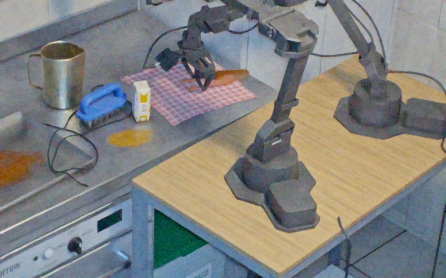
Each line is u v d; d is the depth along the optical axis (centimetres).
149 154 287.1
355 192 273.4
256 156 268.5
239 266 372.1
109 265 293.8
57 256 278.1
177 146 290.5
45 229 271.4
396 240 405.0
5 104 303.2
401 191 277.5
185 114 302.5
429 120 292.3
